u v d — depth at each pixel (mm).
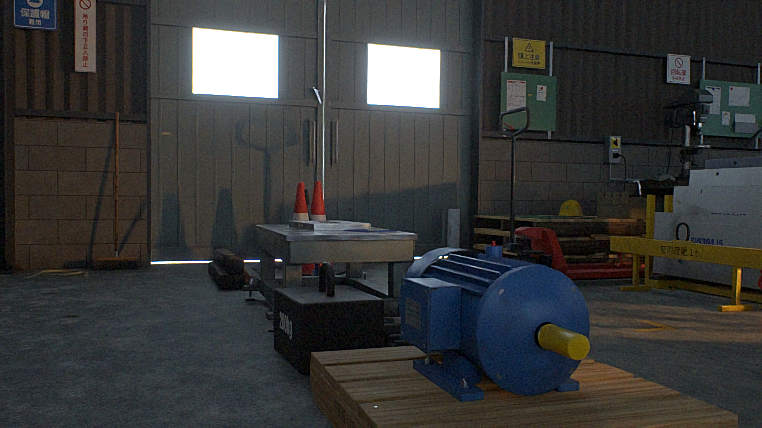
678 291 4294
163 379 2105
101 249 5278
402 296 1677
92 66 5213
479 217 6096
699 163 7207
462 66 6465
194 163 5687
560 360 1466
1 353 2421
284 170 5936
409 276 1867
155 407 1827
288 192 5962
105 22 5303
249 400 1900
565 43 6614
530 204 6540
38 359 2340
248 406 1846
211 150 5729
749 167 4258
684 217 4375
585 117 6821
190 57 5622
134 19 5399
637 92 7026
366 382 1632
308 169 6013
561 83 6731
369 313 2258
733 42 7432
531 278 1460
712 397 1982
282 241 2972
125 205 5323
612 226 5349
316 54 5995
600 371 1763
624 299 3920
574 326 1478
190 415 1764
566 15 6696
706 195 4389
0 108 4858
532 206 6548
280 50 5868
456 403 1473
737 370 2303
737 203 4146
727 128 7310
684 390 2052
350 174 6144
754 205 4025
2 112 4863
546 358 1442
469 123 6520
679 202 4615
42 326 2920
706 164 4797
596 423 1353
